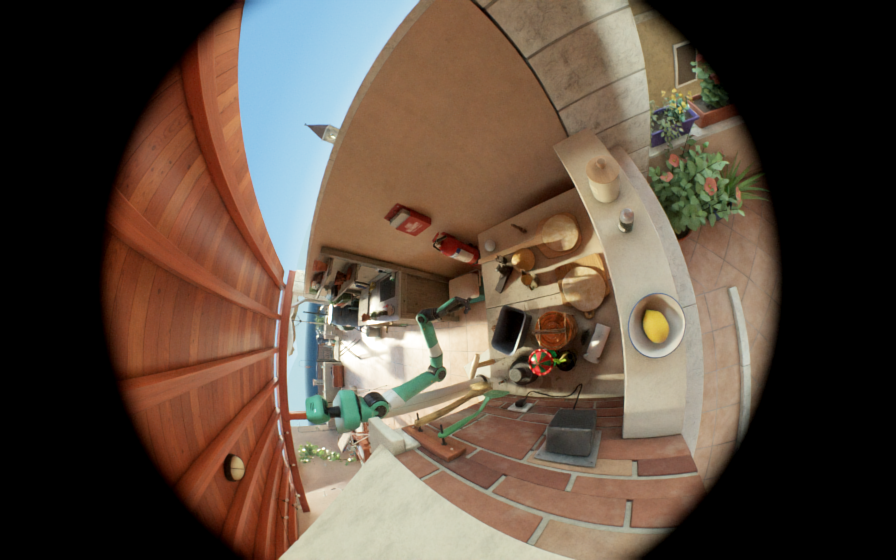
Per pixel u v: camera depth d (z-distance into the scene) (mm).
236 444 677
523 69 348
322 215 1064
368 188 904
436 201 1053
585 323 619
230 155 602
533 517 125
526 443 362
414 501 207
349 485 260
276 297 2695
